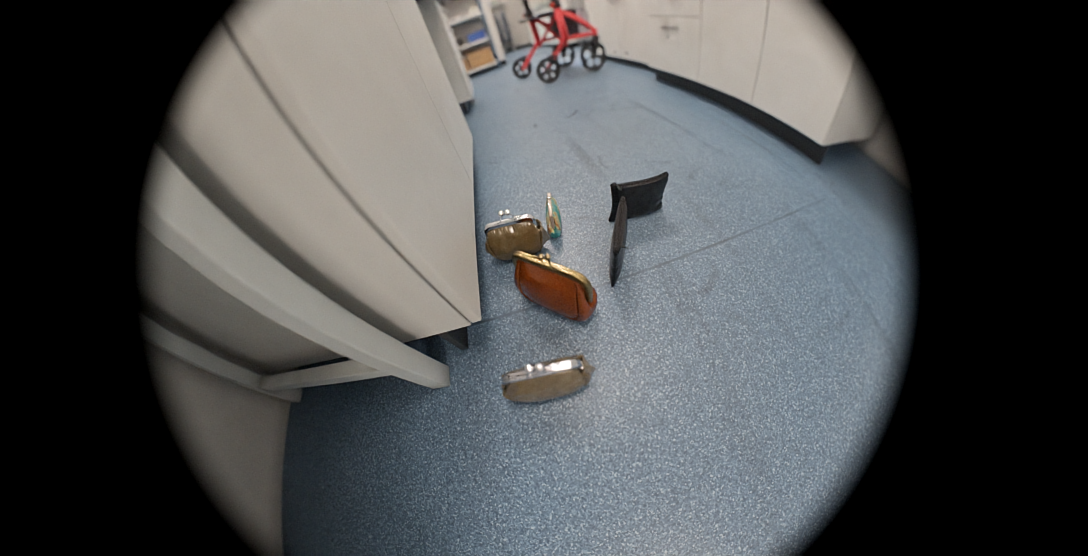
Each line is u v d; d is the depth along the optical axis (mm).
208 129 72
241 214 131
